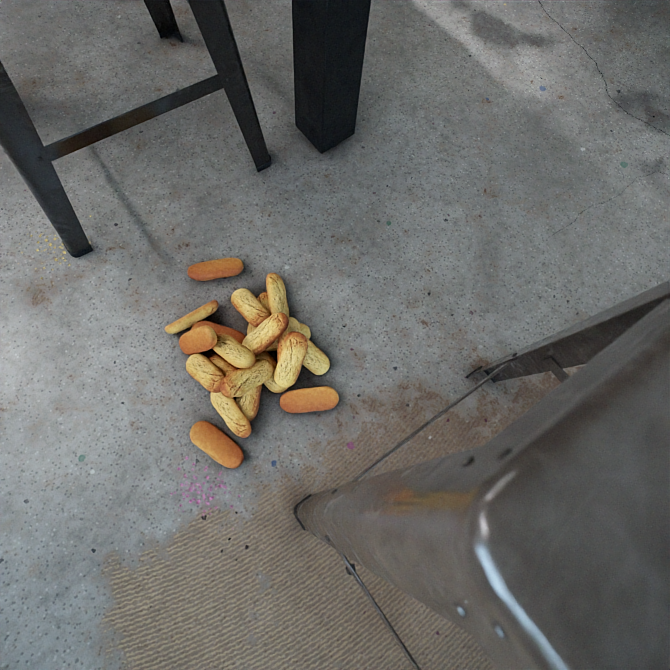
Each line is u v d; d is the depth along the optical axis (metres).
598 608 0.178
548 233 0.969
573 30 1.177
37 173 0.712
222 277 0.868
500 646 0.215
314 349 0.806
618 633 0.176
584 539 0.186
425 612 0.719
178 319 0.817
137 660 0.672
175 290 0.868
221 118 1.008
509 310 0.903
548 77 1.118
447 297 0.904
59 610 0.686
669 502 0.193
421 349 0.863
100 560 0.711
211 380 0.763
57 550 0.712
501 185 1.002
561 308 0.912
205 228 0.916
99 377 0.804
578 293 0.926
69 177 0.932
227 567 0.720
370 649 0.697
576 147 1.051
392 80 1.079
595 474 0.195
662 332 0.232
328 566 0.731
